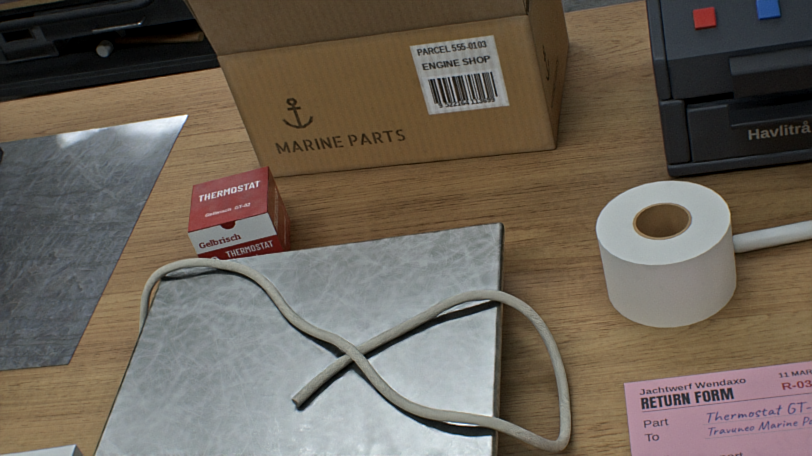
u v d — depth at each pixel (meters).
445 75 1.059
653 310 0.869
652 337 0.871
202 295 0.955
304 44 1.064
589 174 1.049
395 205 1.085
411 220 1.061
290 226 1.100
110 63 3.156
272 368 0.864
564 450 0.807
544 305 0.928
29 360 1.035
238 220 1.012
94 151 1.307
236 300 0.939
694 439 0.786
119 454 0.832
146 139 1.300
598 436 0.810
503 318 0.928
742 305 0.875
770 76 0.903
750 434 0.778
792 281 0.881
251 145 1.235
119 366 0.999
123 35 3.244
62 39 3.293
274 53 1.075
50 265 1.147
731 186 0.987
